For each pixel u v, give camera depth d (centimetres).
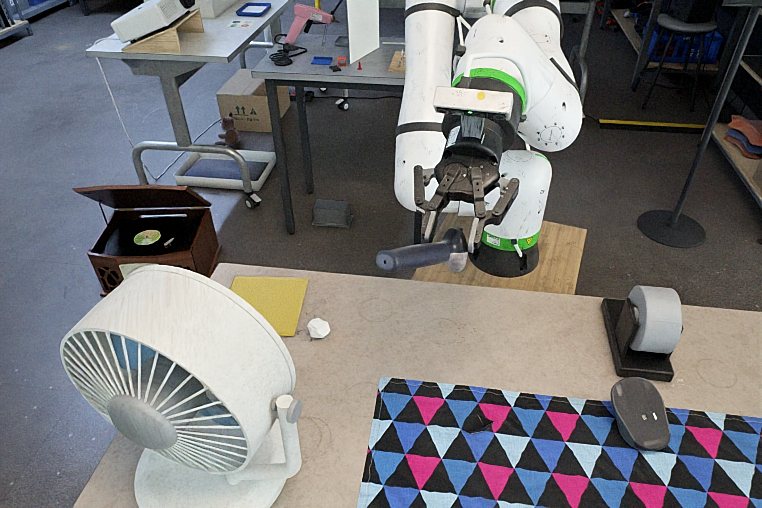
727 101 349.8
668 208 255.5
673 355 92.9
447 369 91.0
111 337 67.0
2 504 147.8
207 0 249.1
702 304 205.4
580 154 297.0
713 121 210.1
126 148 307.5
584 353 93.5
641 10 410.4
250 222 249.9
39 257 231.3
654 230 240.2
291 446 63.6
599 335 96.6
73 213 257.0
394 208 257.7
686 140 308.6
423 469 77.0
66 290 214.9
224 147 242.1
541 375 89.9
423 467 77.3
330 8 529.5
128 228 217.7
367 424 82.9
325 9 526.9
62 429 165.8
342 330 98.2
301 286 106.7
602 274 219.3
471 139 68.1
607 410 84.3
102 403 63.1
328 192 269.3
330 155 298.8
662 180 275.1
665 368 88.0
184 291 58.2
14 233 245.0
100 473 77.1
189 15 221.9
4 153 304.2
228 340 56.8
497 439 80.6
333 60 201.8
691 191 266.9
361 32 198.9
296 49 207.1
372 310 102.1
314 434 81.7
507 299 104.1
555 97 79.3
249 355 58.0
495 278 117.1
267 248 234.7
